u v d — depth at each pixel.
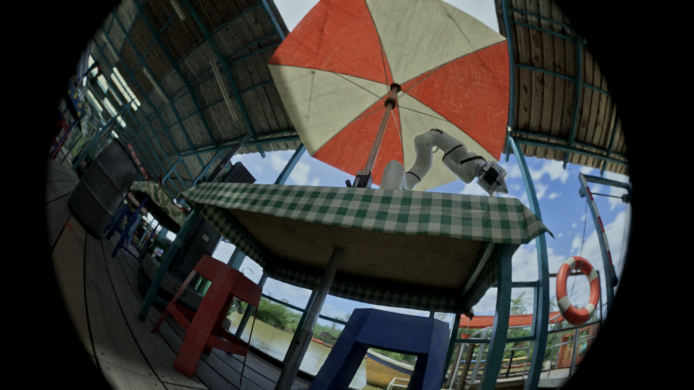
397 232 0.484
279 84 1.834
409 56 1.447
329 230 0.825
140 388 0.167
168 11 1.776
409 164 2.214
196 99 3.482
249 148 4.030
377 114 2.034
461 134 1.739
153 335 0.500
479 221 0.425
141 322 0.516
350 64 1.668
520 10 0.945
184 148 4.969
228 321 1.371
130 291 0.730
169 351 0.479
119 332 0.305
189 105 3.762
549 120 1.636
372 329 0.415
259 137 3.744
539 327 0.786
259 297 0.768
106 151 0.955
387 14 1.148
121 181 1.094
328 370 0.374
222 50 2.597
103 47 2.027
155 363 0.325
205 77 3.135
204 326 0.529
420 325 0.395
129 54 2.509
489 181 0.633
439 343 0.366
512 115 1.818
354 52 1.545
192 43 2.463
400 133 2.085
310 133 2.240
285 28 2.193
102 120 5.701
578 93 1.065
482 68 1.161
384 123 1.429
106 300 0.392
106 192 0.951
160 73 3.097
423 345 0.359
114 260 0.940
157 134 5.001
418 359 0.514
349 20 1.264
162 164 6.293
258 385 0.680
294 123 2.140
